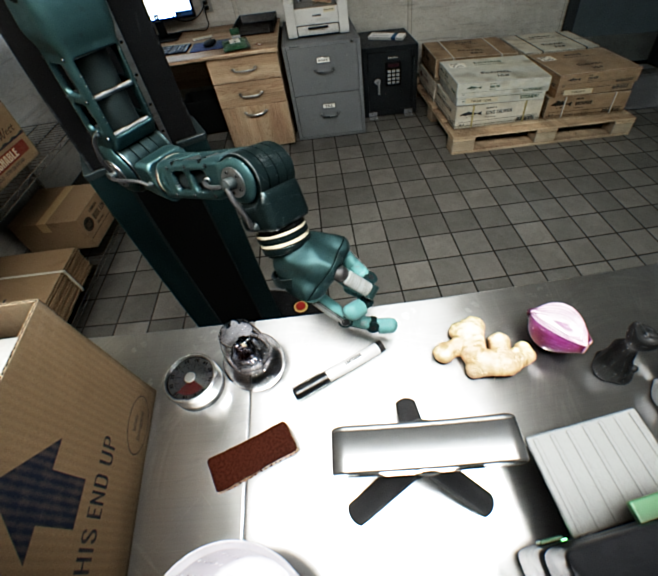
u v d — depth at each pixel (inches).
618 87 87.74
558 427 16.43
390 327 18.18
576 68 85.67
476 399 17.84
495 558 13.06
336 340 21.05
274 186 15.80
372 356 19.69
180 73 105.23
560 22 111.31
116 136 19.45
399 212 78.34
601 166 84.19
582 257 64.93
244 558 13.61
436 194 81.70
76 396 13.39
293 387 18.77
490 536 13.62
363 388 18.82
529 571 11.79
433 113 103.91
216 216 34.38
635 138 91.73
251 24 99.68
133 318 63.28
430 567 13.06
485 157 90.67
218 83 87.30
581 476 12.73
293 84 92.37
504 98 87.11
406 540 13.81
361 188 85.54
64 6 14.98
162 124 26.90
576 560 8.95
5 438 10.03
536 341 18.61
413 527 14.12
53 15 14.75
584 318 20.54
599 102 89.85
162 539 14.33
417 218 76.50
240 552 12.73
